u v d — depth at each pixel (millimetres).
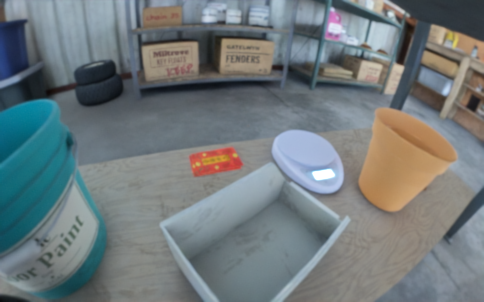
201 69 1584
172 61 1281
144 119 1093
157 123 1062
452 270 443
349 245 332
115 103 1273
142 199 385
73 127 998
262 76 1533
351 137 657
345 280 279
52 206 169
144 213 359
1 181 101
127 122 1059
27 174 132
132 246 302
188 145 917
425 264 480
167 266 285
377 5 1573
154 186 416
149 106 1236
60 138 193
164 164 474
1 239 108
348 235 350
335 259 311
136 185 412
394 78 2069
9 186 112
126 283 251
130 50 1083
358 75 1912
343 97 1718
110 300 225
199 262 293
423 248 315
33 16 996
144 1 1379
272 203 401
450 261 472
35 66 1025
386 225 368
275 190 376
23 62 944
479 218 621
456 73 1663
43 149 154
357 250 323
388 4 1984
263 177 313
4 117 192
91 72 1089
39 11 991
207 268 287
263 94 1518
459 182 505
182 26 1111
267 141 586
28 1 880
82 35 1337
